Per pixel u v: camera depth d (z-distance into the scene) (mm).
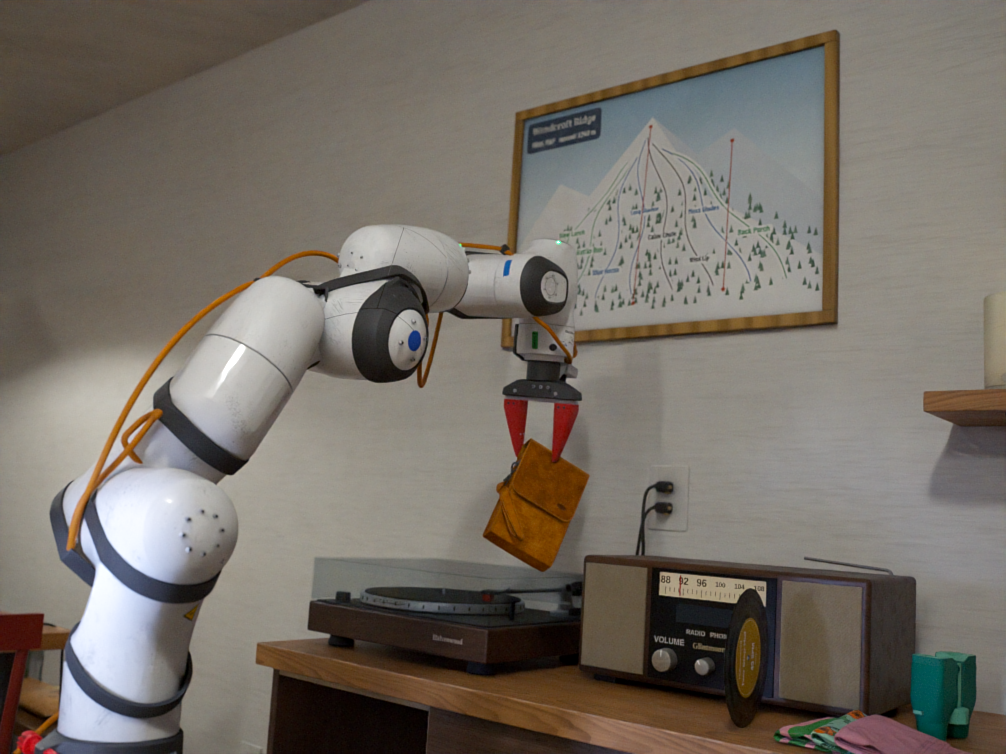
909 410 1589
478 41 2352
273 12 2732
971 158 1583
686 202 1904
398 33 2546
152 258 3160
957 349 1555
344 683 1557
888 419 1608
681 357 1874
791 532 1685
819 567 1645
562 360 1523
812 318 1697
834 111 1726
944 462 1542
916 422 1579
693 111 1924
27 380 3607
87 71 3187
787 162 1780
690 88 1937
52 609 3246
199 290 2957
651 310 1919
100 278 3363
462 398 2214
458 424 2210
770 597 1358
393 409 2349
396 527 2285
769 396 1748
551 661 1713
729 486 1771
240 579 2626
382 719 1911
